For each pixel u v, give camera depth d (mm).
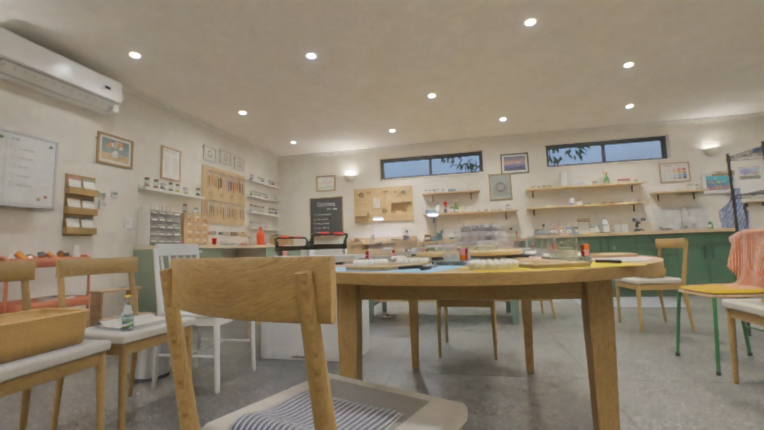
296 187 6793
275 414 753
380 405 808
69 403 1960
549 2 2687
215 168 5125
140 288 3534
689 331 3056
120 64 3351
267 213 6271
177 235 4244
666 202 5421
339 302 1124
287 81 3830
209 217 4951
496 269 788
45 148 3019
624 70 3805
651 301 4569
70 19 2677
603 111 5009
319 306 477
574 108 4867
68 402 1974
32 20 2664
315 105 4497
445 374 2266
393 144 6322
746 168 5223
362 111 4748
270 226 6543
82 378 2365
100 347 1462
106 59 3254
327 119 4998
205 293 560
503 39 3167
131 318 1688
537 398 1863
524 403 1810
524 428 1563
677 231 4816
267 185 6342
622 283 3400
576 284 1002
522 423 1608
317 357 468
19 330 1233
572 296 1001
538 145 5907
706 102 4764
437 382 2137
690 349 2562
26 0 2451
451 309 4573
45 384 2262
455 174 6144
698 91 4396
